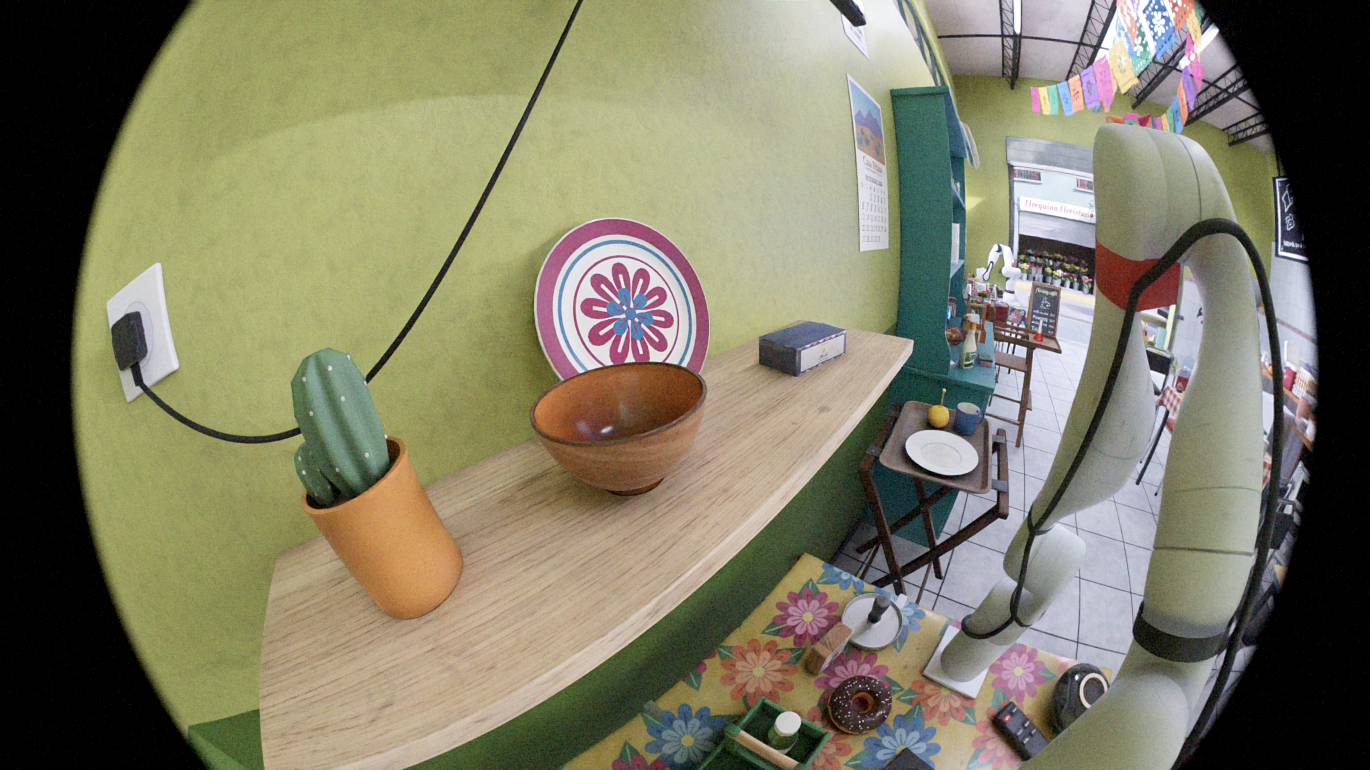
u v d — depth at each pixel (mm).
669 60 317
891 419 1077
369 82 130
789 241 566
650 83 311
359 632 106
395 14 113
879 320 1045
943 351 1118
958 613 989
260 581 109
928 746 251
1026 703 228
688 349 384
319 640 87
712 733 359
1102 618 568
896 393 1314
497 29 184
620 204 332
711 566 187
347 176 149
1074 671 198
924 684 355
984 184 3901
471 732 85
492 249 255
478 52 183
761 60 421
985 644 290
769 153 481
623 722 546
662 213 372
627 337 339
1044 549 240
